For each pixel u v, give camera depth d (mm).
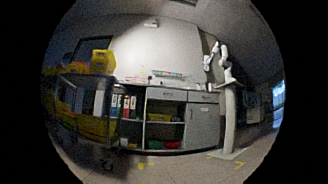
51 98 603
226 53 1260
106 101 1308
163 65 1876
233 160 664
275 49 1562
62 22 1113
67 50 1552
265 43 1901
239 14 1524
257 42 2176
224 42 2905
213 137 1287
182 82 1856
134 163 817
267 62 2913
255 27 1585
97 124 643
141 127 1516
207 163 797
